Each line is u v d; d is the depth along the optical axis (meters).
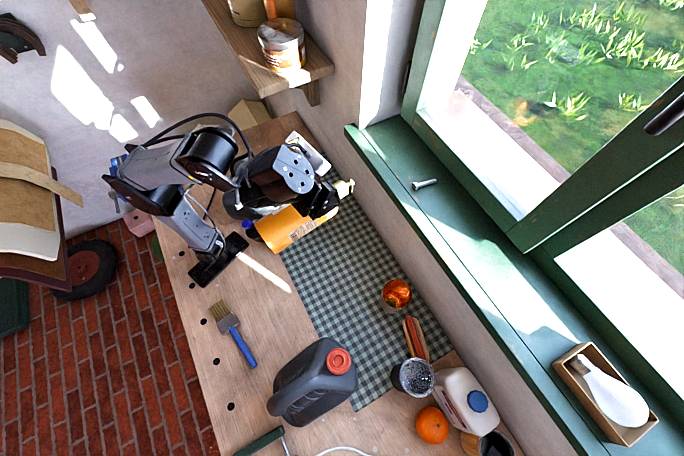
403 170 0.696
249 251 0.944
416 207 0.650
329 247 0.951
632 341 0.484
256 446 0.688
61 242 1.261
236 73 1.598
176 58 1.402
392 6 0.528
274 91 0.696
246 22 0.770
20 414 1.481
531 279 0.577
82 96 1.339
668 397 0.466
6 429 1.452
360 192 0.961
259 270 0.916
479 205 0.654
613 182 0.370
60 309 1.717
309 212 0.548
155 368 1.581
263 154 0.417
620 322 0.498
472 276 0.580
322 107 0.932
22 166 1.108
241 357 0.803
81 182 1.659
